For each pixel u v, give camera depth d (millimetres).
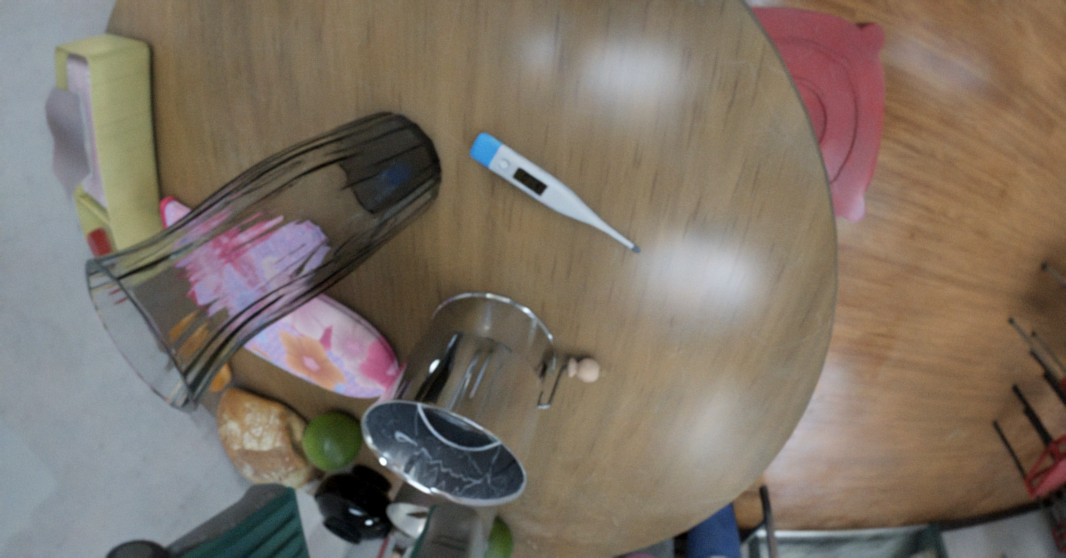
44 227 339
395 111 253
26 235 308
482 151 244
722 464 350
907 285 920
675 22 191
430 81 238
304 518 998
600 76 216
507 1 205
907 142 750
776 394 294
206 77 270
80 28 314
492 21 213
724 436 329
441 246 297
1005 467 1129
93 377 444
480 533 80
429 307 329
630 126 226
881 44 357
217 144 301
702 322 277
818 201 216
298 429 474
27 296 316
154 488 561
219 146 302
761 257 243
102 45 226
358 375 365
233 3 232
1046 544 863
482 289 307
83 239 417
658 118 219
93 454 424
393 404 280
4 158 249
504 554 448
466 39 221
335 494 442
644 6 191
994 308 840
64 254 382
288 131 278
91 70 207
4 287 273
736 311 267
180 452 647
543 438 381
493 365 249
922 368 1027
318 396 450
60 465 347
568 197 246
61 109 220
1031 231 682
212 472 743
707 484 370
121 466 485
